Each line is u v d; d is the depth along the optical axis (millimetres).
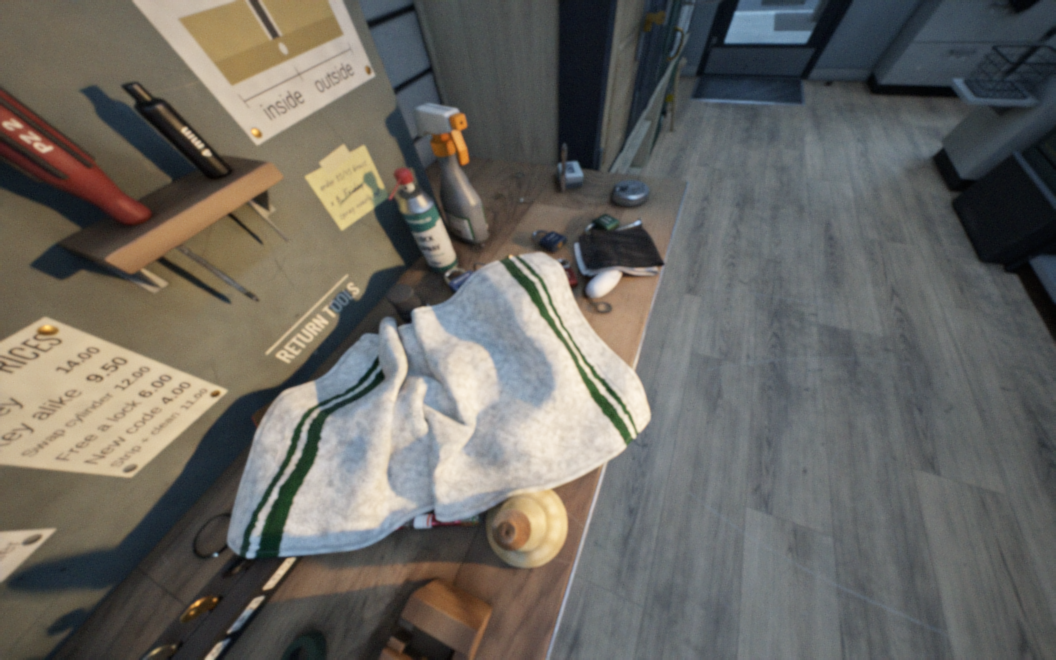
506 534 177
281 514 275
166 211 225
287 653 260
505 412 356
